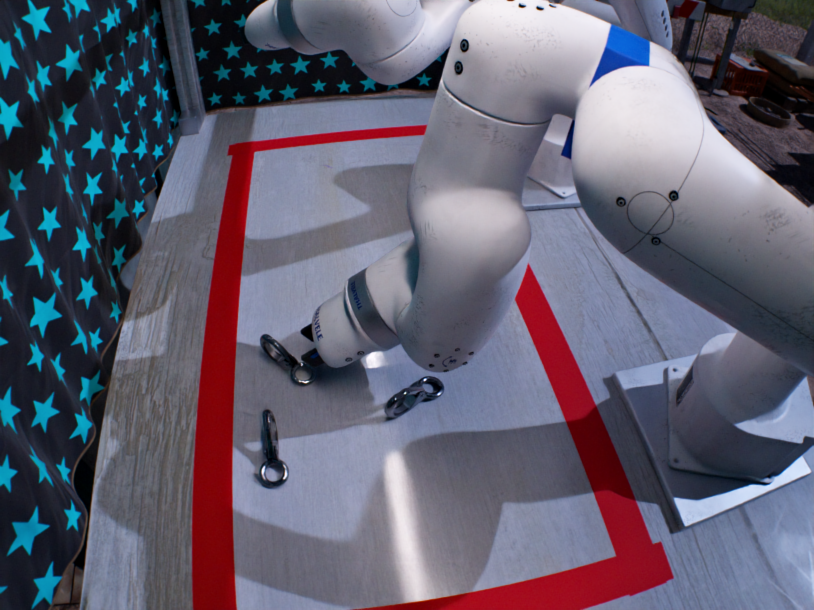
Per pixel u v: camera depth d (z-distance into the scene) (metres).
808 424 0.381
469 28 0.281
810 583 0.355
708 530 0.401
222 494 0.431
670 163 0.197
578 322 0.585
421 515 0.426
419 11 0.383
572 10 0.274
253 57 0.901
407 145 0.860
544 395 0.515
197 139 0.886
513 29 0.268
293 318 0.583
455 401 0.510
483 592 0.376
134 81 0.694
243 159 0.829
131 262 1.387
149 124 0.766
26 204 0.384
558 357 0.549
